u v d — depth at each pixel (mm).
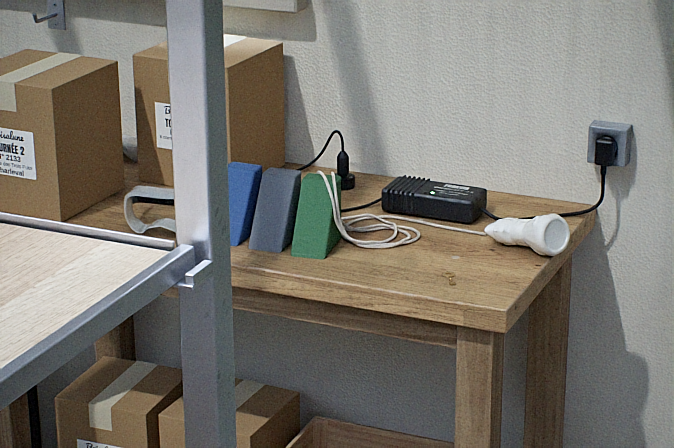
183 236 1319
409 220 2710
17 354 1135
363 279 2475
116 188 2854
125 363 3203
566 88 2743
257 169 2639
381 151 2932
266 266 2527
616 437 2928
